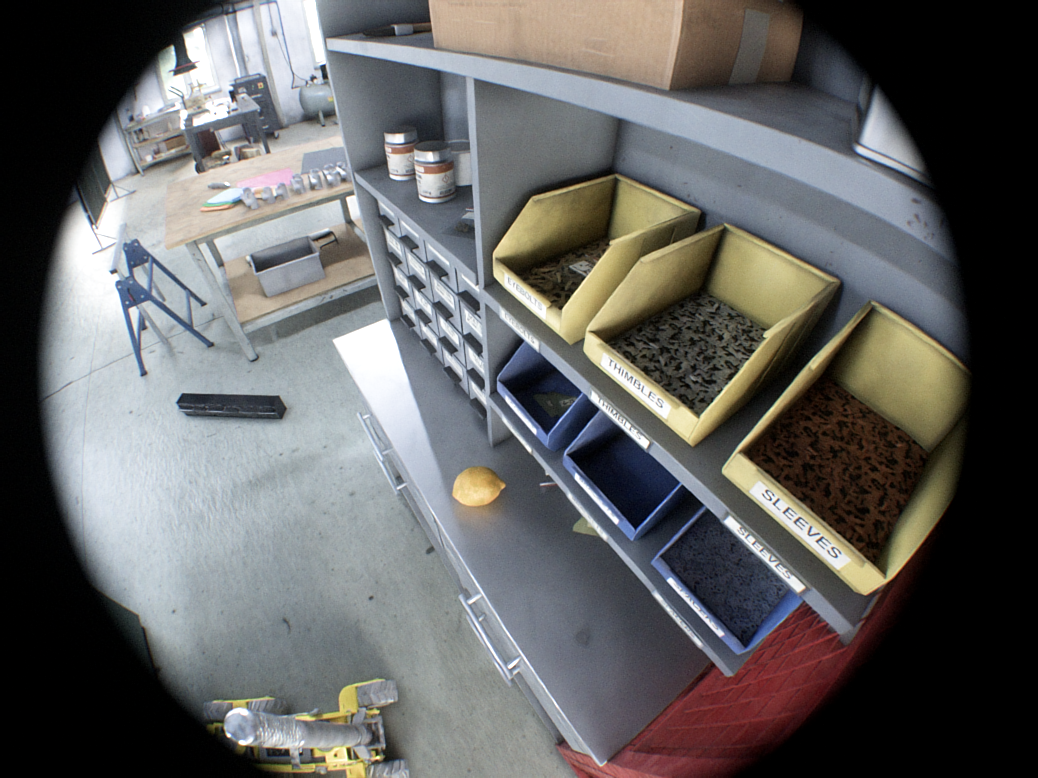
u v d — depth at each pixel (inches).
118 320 107.54
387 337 46.14
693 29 9.36
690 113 9.28
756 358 13.38
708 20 9.43
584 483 23.47
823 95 12.25
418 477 33.73
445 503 32.11
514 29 13.36
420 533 65.78
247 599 57.60
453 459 34.91
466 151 30.98
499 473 33.93
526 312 21.82
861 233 14.32
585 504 24.30
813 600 11.92
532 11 12.35
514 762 44.29
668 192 21.25
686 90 10.38
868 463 14.08
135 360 95.25
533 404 29.54
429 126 37.02
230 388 88.33
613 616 26.18
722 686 19.50
